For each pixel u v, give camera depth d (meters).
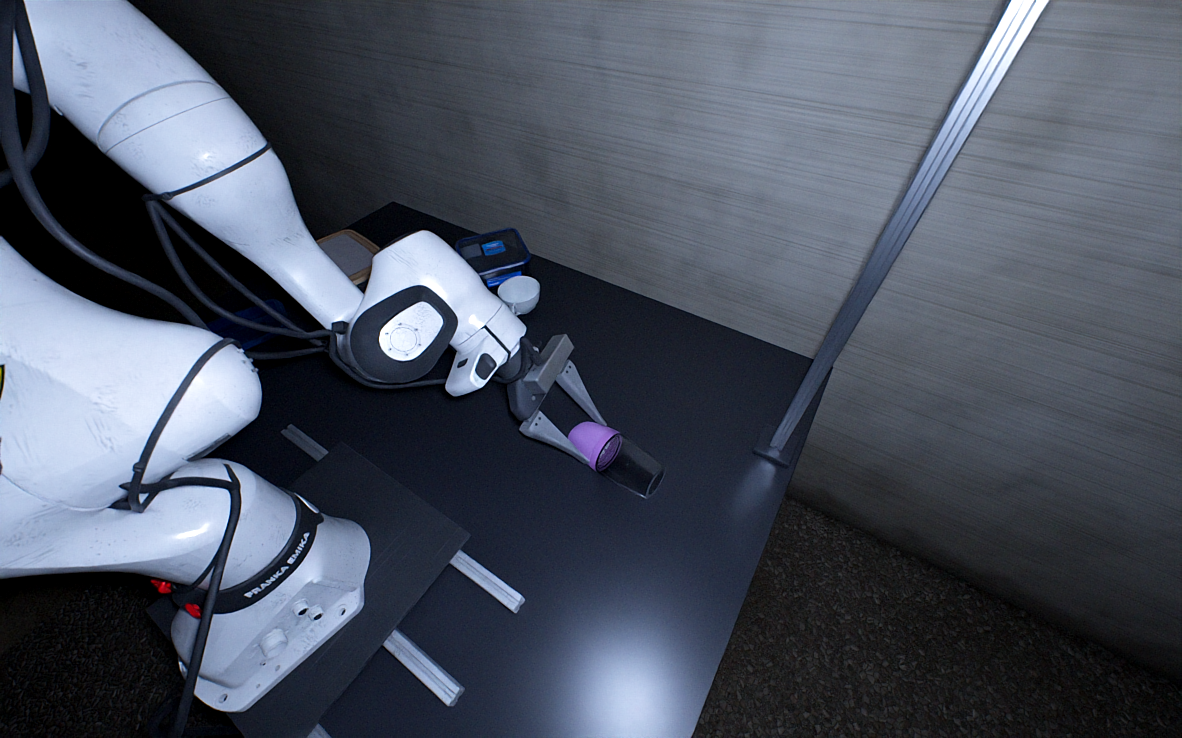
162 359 0.298
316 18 1.044
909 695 1.068
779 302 0.911
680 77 0.710
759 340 0.852
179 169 0.347
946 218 0.652
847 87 0.606
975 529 1.068
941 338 0.782
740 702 1.066
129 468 0.297
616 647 0.524
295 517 0.467
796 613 1.189
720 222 0.854
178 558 0.363
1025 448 0.846
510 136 0.981
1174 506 0.771
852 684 1.084
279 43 1.179
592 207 0.999
